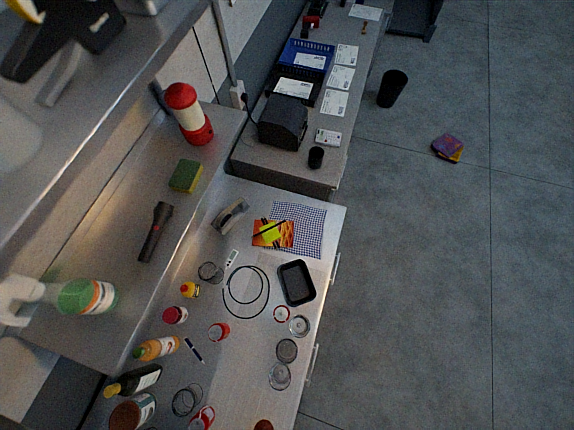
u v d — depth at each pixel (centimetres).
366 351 176.8
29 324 57.2
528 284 193.6
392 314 186.4
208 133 75.1
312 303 106.3
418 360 174.1
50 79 36.1
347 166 240.4
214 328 93.5
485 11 338.5
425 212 219.6
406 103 272.4
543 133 252.9
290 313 104.8
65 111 35.5
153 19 44.1
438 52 305.8
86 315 57.8
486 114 264.3
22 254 53.1
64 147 32.8
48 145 33.0
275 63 173.0
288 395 93.3
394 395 166.1
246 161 136.8
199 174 71.6
